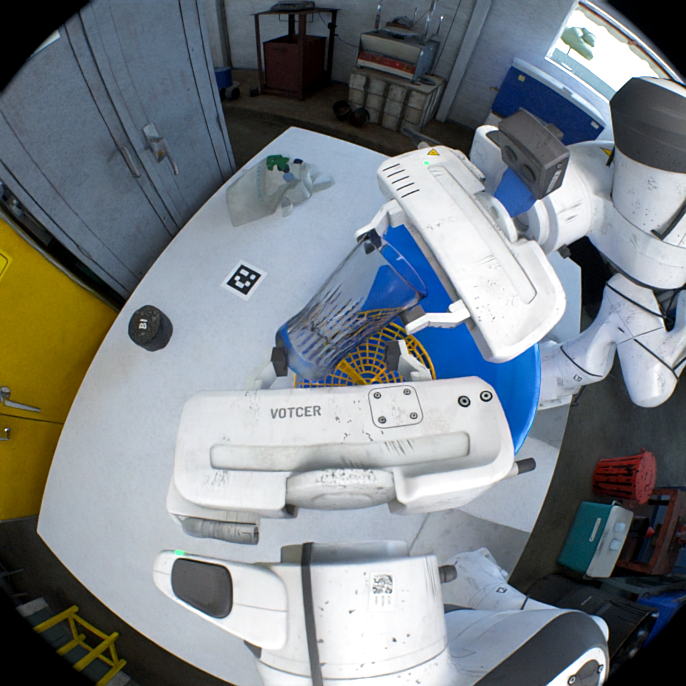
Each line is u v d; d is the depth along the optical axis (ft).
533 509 1.781
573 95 3.427
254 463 0.440
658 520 3.498
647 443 4.907
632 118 0.238
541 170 0.363
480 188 0.640
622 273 0.555
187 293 2.064
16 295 1.061
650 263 0.414
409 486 0.384
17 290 1.058
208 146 2.251
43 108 0.567
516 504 1.791
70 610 1.998
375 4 4.250
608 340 1.245
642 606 1.289
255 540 0.393
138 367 1.838
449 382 0.548
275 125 6.846
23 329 1.210
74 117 0.840
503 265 0.608
